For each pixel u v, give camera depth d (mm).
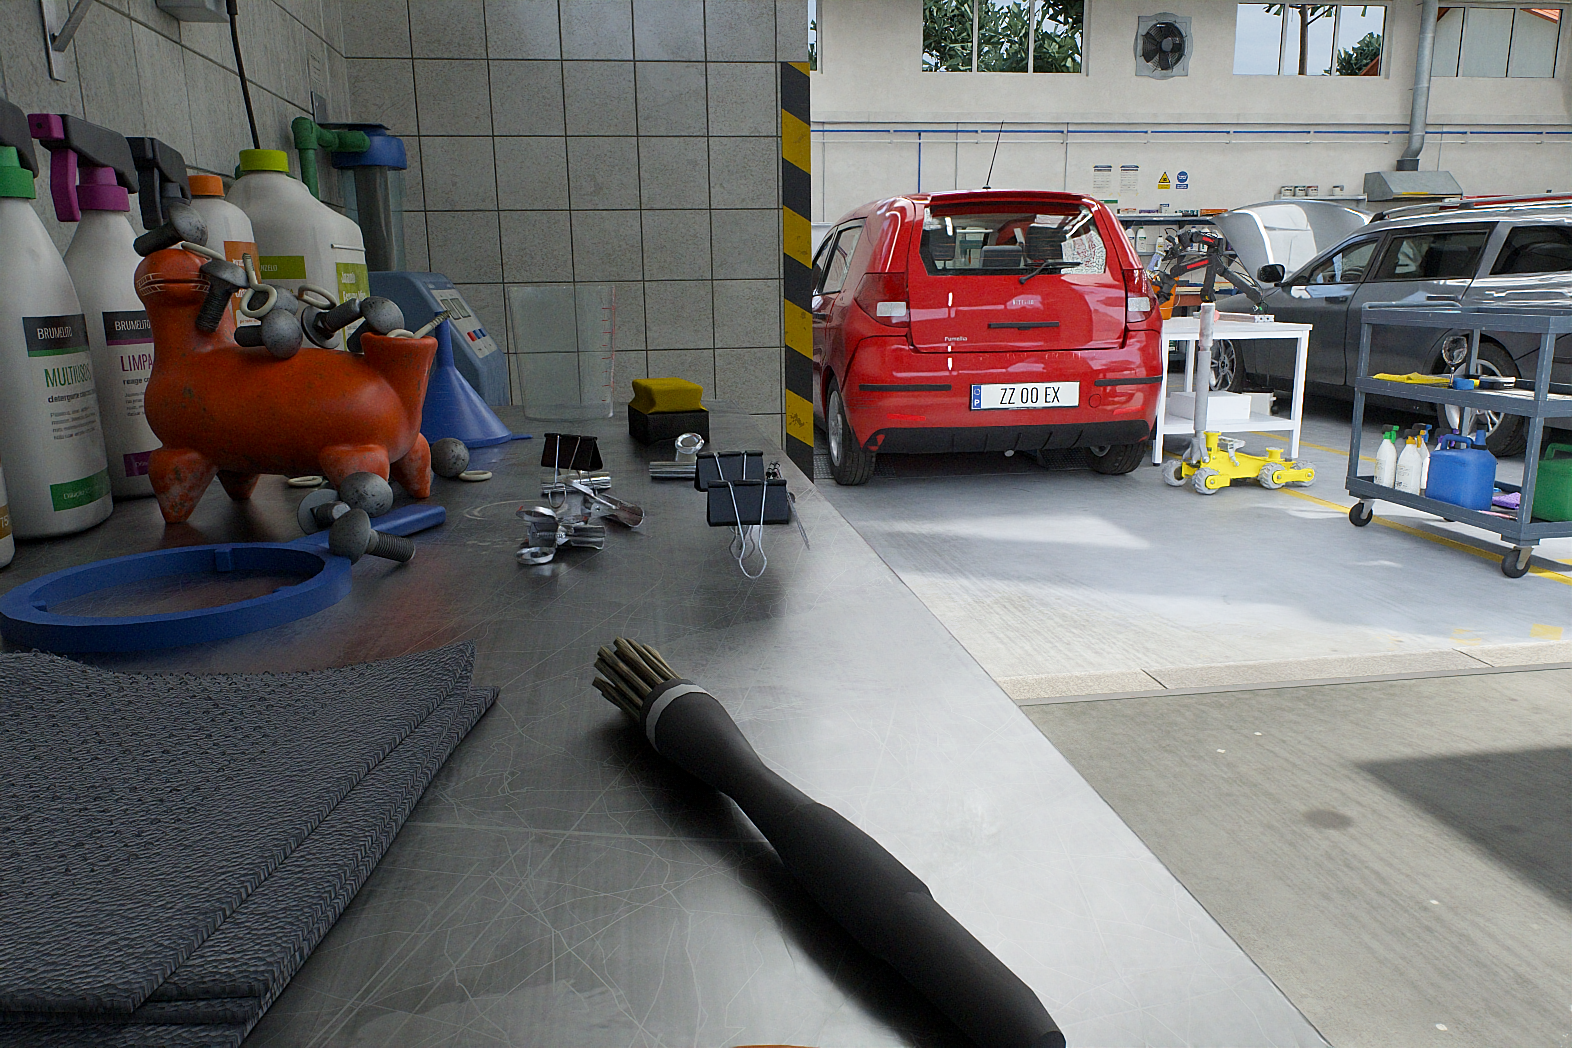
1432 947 1758
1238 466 5451
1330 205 9337
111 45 1204
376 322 730
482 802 329
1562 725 2601
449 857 298
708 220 2412
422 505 710
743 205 2415
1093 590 3768
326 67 2093
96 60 1167
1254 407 8147
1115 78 11540
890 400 5196
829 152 11302
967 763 350
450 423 1035
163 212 909
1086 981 242
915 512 5058
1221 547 4330
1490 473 4047
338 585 540
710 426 1165
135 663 456
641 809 323
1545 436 5995
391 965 251
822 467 6008
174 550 599
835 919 261
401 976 247
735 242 2430
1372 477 4662
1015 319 5172
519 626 497
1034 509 5084
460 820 318
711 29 2328
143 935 239
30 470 668
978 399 5163
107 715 368
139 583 579
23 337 655
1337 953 1746
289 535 685
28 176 679
